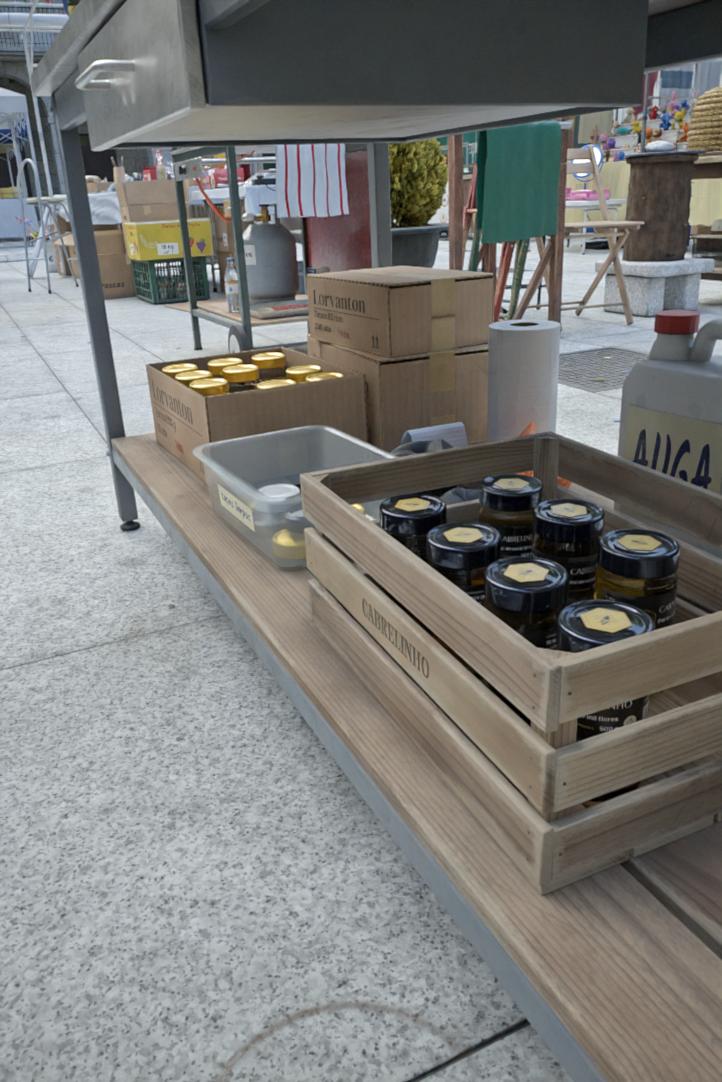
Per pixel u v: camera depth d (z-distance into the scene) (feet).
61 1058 2.166
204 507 4.124
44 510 6.187
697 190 24.824
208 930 2.533
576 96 2.763
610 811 1.760
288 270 11.906
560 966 1.600
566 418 7.984
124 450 5.163
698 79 31.486
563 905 1.737
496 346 4.271
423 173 14.581
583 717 1.880
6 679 3.956
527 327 4.226
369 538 2.261
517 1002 1.693
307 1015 2.253
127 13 2.659
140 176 20.676
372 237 5.868
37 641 4.300
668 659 1.673
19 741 3.486
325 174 9.925
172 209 19.433
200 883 2.711
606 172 28.031
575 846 1.751
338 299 4.935
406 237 14.927
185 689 3.805
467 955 2.408
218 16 2.099
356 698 2.492
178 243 18.444
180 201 11.864
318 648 2.780
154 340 13.834
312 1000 2.295
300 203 9.921
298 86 2.370
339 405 4.547
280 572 3.362
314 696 2.537
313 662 2.697
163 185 19.197
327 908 2.592
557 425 7.763
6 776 3.272
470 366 4.770
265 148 11.216
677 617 2.599
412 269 5.245
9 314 18.487
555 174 11.165
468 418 4.881
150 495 4.487
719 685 2.416
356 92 2.446
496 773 1.871
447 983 2.325
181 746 3.405
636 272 13.624
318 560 2.717
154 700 3.732
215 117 2.847
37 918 2.604
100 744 3.442
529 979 1.632
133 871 2.773
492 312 4.837
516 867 1.841
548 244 11.813
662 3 3.136
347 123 3.322
